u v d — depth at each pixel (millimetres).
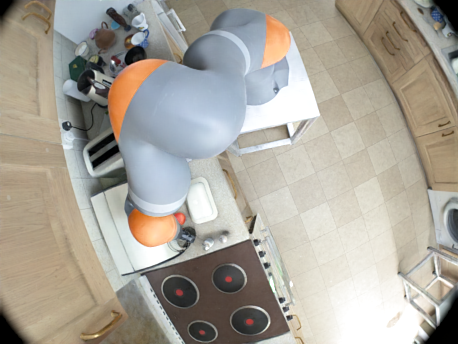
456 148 1034
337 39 1826
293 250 1828
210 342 1009
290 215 1848
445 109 1030
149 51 1126
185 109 307
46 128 499
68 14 955
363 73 1777
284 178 1870
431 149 1355
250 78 799
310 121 1076
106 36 1078
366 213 1733
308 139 1849
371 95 1760
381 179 1721
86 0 938
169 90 306
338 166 1797
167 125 314
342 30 1818
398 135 1702
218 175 1034
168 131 319
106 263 916
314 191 1824
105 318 422
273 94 948
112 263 955
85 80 933
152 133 329
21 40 429
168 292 1049
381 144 1733
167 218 605
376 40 1477
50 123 520
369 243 1711
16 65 409
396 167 1697
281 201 1866
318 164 1827
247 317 978
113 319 405
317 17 1864
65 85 1018
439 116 1129
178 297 1039
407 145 1681
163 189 442
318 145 1833
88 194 1010
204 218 1028
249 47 479
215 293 1018
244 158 1931
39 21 518
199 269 1036
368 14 1363
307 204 1829
